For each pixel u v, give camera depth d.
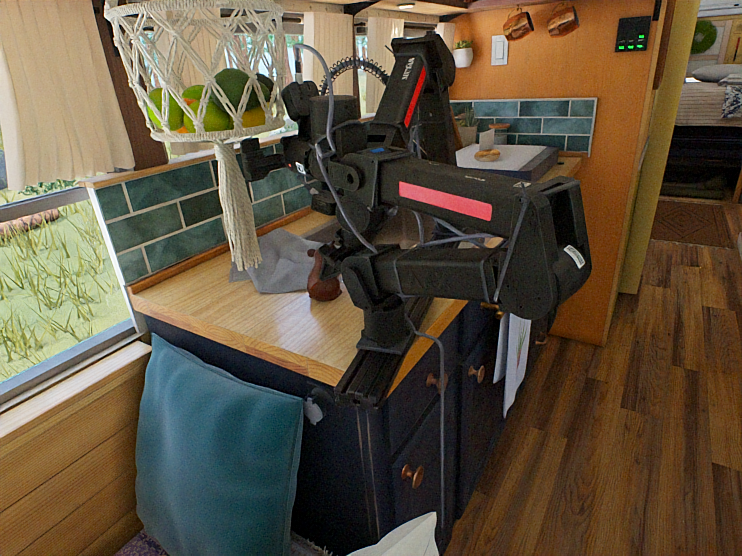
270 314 0.821
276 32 0.749
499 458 1.596
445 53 0.787
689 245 3.148
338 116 0.553
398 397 0.733
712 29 4.508
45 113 0.731
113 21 0.643
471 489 1.294
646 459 1.544
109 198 0.874
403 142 0.733
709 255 2.995
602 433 1.665
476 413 1.218
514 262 0.405
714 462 1.511
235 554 0.708
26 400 0.819
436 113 0.867
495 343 1.260
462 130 1.981
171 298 0.909
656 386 1.875
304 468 0.864
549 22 1.633
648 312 2.403
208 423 0.723
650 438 1.627
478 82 1.982
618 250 1.944
